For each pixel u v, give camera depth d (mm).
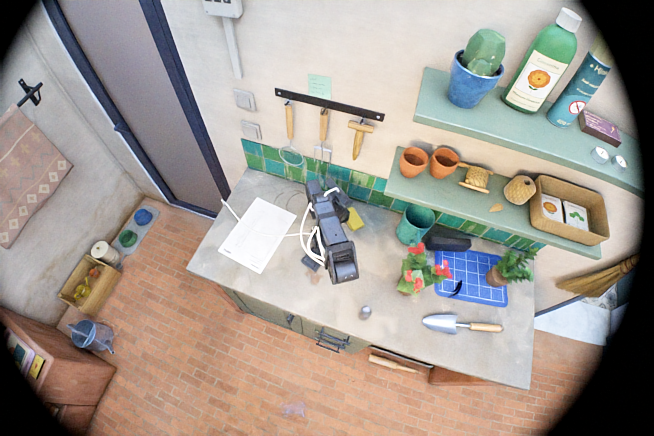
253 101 1042
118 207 2129
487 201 859
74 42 1125
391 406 1594
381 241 1213
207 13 779
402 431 1520
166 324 1842
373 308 1067
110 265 2044
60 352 1325
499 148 840
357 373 1697
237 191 1350
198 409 1580
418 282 869
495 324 1006
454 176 910
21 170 1210
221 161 1481
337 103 924
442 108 639
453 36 643
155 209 2313
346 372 1701
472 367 948
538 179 820
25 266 1493
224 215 1281
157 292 1956
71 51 1181
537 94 586
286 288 1108
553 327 1795
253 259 1170
